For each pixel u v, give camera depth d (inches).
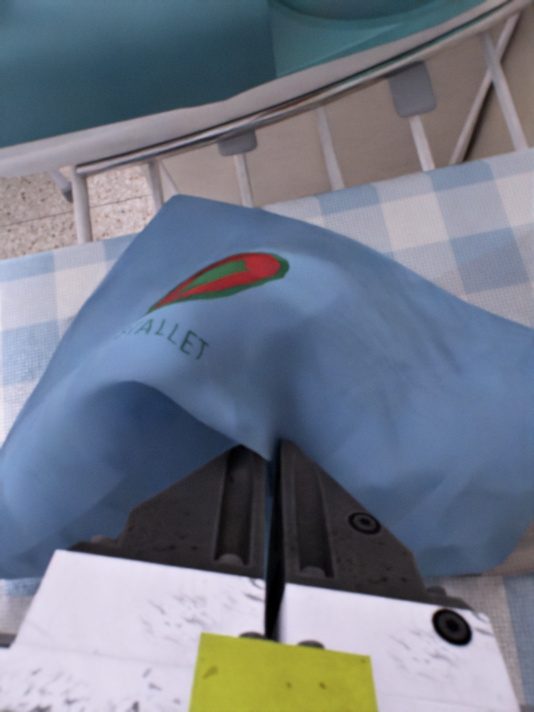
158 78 9.33
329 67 10.26
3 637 4.39
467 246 9.45
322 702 3.33
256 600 4.35
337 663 3.56
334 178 10.98
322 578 4.74
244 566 4.71
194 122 10.42
